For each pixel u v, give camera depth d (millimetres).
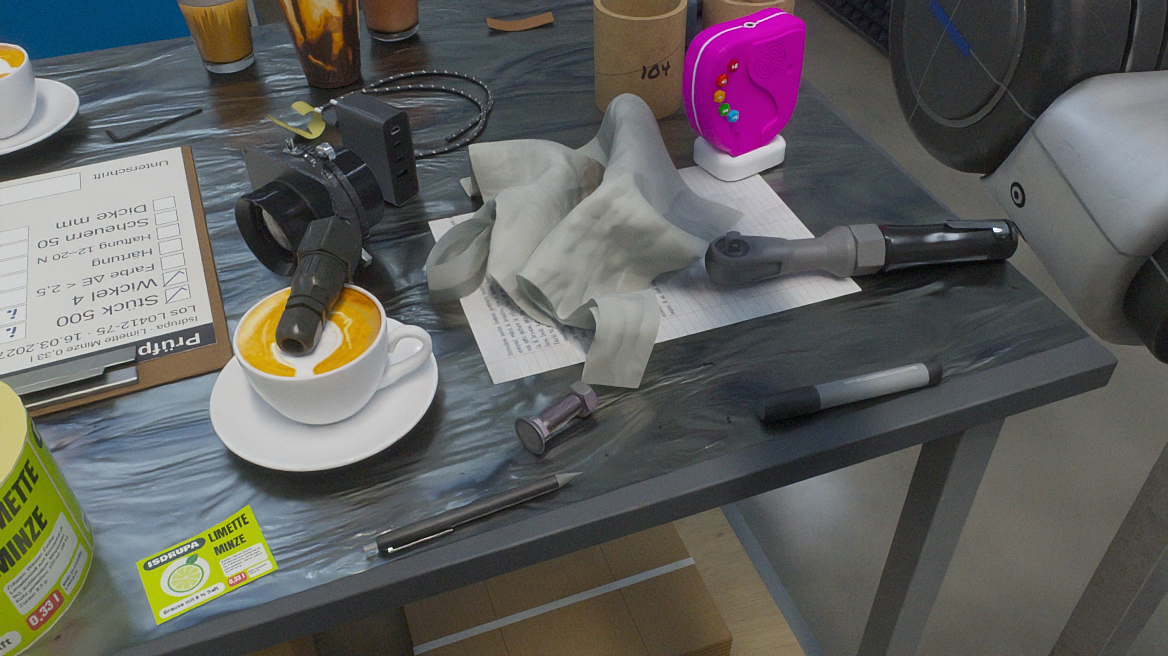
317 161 727
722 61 812
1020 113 305
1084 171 281
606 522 618
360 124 825
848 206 862
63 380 684
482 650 1141
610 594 1195
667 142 943
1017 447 1777
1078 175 282
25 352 723
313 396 618
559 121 973
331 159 721
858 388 675
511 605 1185
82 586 578
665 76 949
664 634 1155
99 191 879
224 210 863
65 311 757
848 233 765
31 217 850
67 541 563
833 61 2891
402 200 865
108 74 1052
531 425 637
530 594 1196
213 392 670
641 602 1187
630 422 673
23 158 929
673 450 654
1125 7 288
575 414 664
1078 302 295
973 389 695
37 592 542
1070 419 1827
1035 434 1800
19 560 525
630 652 1138
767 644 1233
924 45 343
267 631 568
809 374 706
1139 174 267
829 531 1642
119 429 671
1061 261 295
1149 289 274
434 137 952
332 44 988
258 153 745
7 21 2130
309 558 592
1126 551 800
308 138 948
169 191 879
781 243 761
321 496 627
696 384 700
